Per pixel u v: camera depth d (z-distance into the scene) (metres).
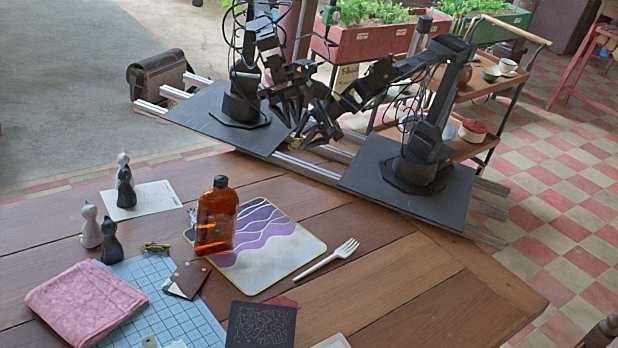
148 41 4.052
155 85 3.161
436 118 1.489
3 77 3.186
